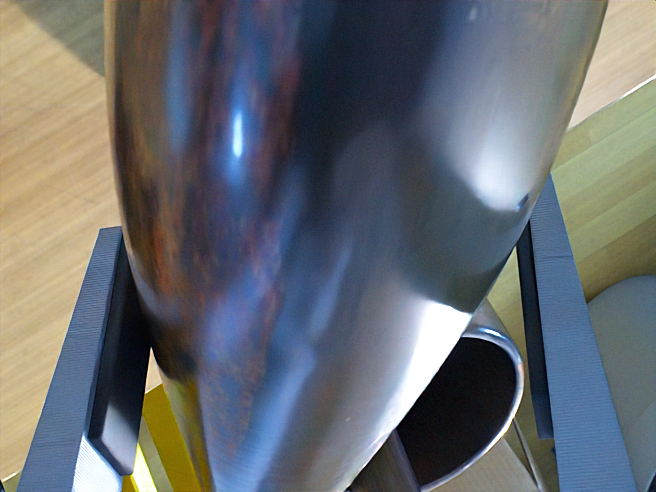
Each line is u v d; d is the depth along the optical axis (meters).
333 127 0.090
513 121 0.095
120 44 0.099
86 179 0.278
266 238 0.101
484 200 0.101
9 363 0.303
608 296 1.622
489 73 0.089
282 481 0.145
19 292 0.290
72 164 0.274
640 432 1.462
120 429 0.136
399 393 0.128
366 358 0.116
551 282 0.128
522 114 0.095
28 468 0.129
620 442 0.114
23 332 0.298
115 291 0.144
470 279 0.112
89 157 0.275
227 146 0.095
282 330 0.111
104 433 0.132
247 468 0.143
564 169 1.449
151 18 0.092
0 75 0.252
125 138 0.106
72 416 0.132
